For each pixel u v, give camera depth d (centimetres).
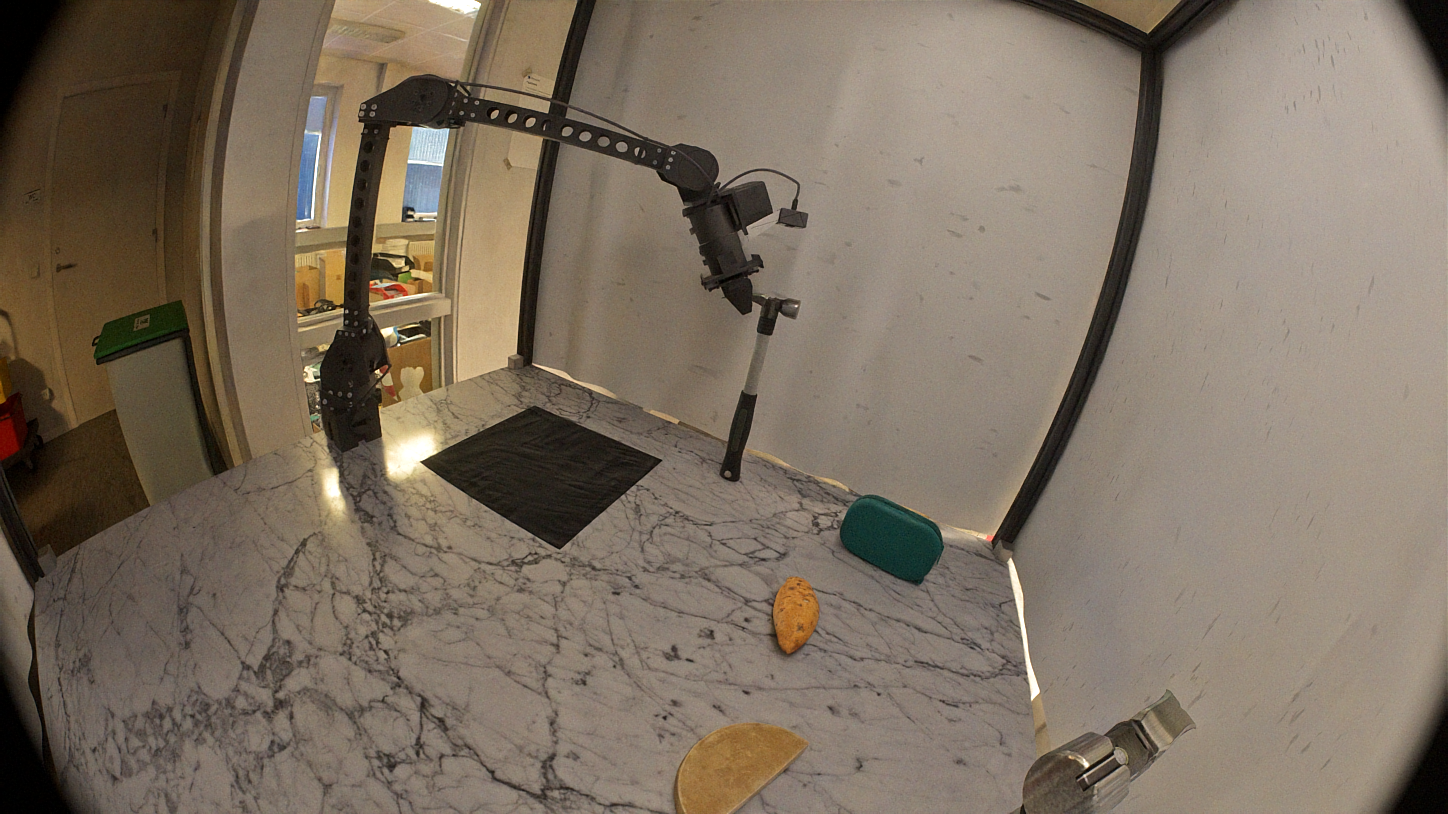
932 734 36.5
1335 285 11.7
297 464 48.1
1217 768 10.6
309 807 13.8
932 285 67.6
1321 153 10.3
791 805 28.6
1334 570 8.4
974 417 71.2
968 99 56.5
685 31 69.8
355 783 18.3
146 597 16.3
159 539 23.0
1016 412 67.8
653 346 91.0
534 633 40.3
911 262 69.0
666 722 34.9
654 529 61.2
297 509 41.2
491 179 109.4
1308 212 13.9
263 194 50.8
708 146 75.2
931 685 43.0
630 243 87.7
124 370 47.2
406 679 29.8
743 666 43.0
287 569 33.0
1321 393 13.6
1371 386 7.7
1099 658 33.8
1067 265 58.2
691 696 38.3
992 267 63.9
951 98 58.0
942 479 76.3
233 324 53.2
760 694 39.9
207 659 17.8
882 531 60.9
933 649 48.5
